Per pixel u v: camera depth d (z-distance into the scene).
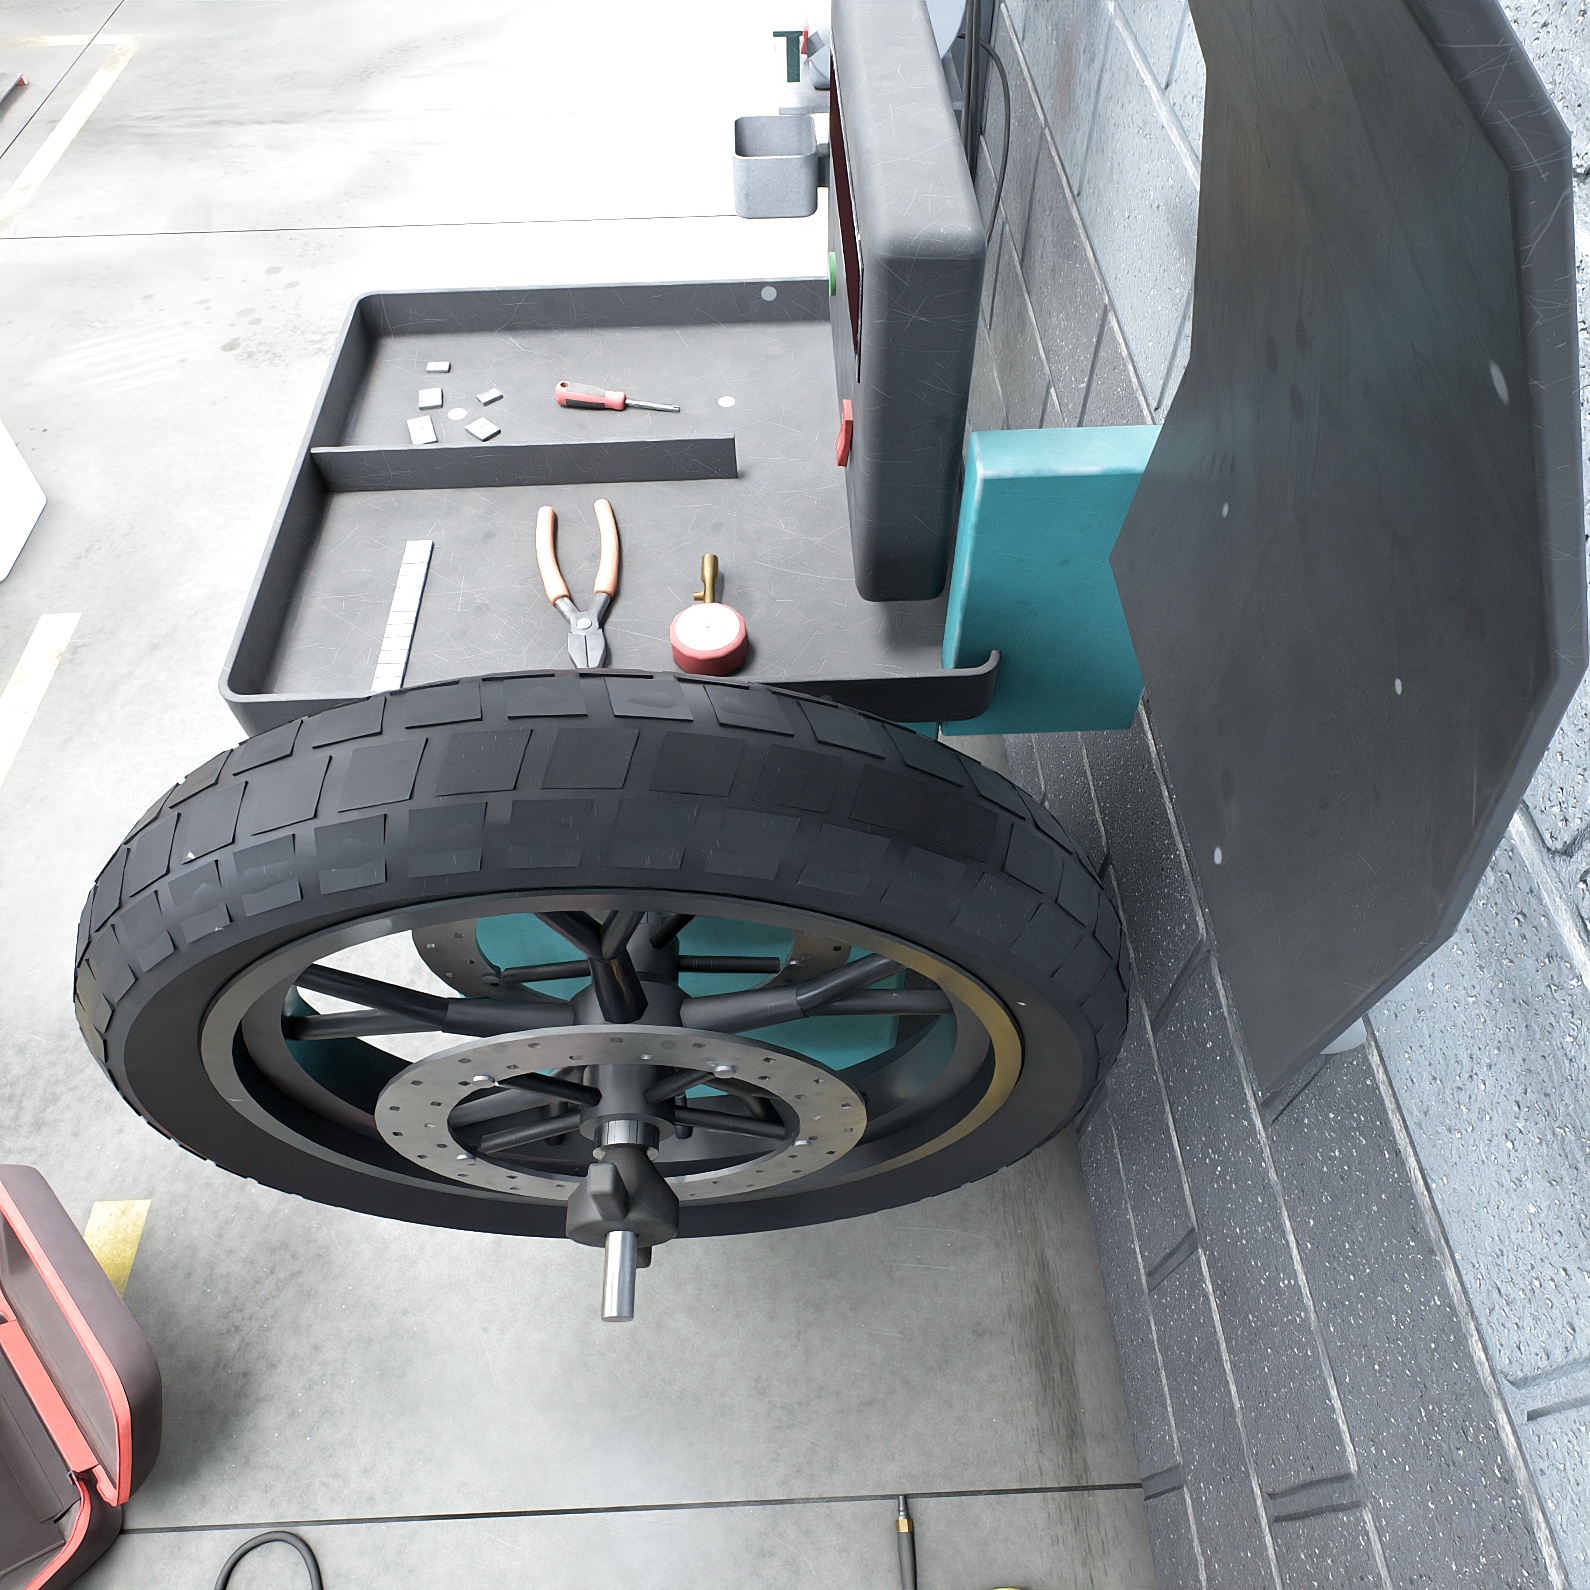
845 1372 1.285
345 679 0.778
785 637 0.796
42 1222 1.137
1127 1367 1.250
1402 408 0.292
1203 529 0.496
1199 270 0.472
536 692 0.509
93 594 2.039
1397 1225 0.669
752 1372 1.287
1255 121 0.351
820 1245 1.366
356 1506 1.216
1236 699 0.462
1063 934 0.585
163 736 1.844
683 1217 0.948
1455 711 0.293
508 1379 1.286
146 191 2.899
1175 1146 1.065
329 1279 1.351
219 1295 1.342
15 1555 1.097
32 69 3.334
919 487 0.669
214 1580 1.179
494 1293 1.339
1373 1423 0.706
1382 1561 0.708
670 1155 0.926
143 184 2.920
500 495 0.890
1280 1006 0.423
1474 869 0.306
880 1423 1.255
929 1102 0.826
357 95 3.206
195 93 3.227
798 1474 1.228
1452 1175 0.611
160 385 2.408
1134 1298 1.213
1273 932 0.429
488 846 0.483
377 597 0.825
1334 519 0.359
